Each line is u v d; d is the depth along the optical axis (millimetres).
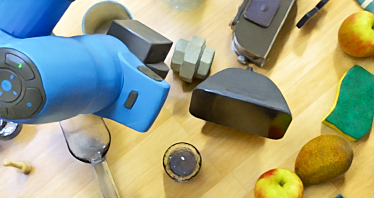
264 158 970
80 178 967
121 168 969
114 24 721
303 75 994
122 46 681
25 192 963
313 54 1001
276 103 839
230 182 964
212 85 845
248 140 976
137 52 714
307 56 1000
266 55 939
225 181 964
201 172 967
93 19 964
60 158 973
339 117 955
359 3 1011
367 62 998
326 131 977
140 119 669
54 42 579
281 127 866
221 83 852
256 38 944
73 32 1011
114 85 645
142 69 667
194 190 962
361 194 958
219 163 969
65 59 569
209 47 959
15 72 540
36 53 545
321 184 962
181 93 991
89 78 595
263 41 943
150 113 666
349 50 960
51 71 547
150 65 721
